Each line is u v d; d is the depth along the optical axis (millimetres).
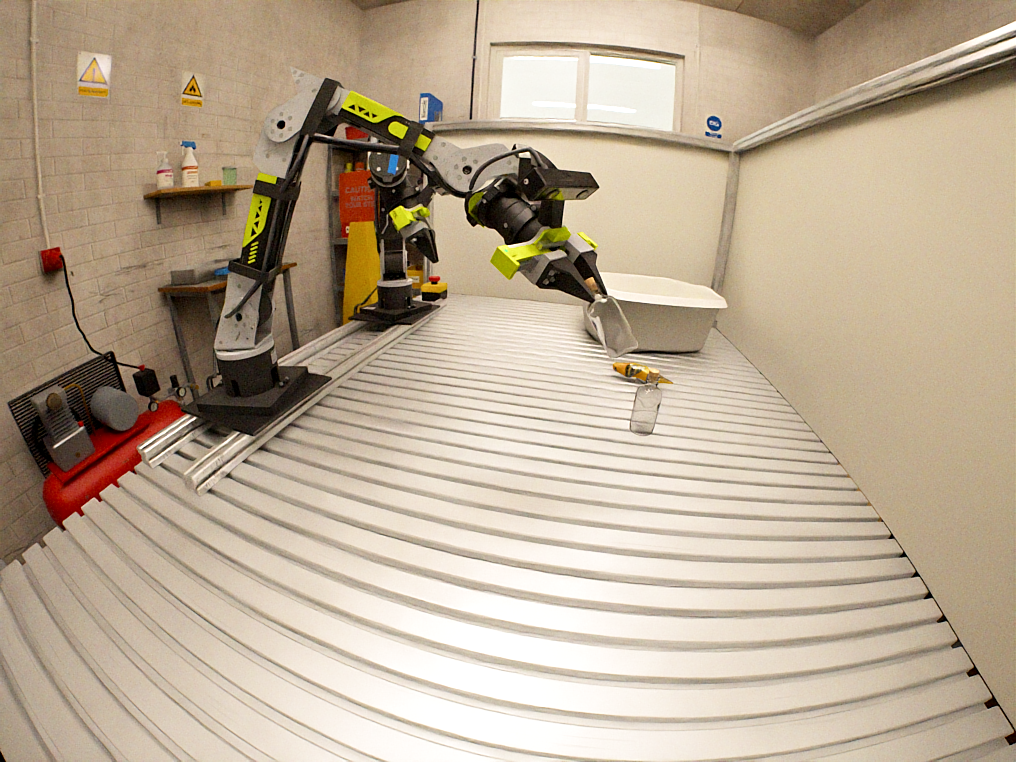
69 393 819
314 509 366
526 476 441
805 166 577
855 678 170
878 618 213
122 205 980
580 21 2008
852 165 423
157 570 236
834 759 118
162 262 1274
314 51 1832
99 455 837
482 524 366
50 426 661
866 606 237
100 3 490
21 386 642
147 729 117
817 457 474
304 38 1691
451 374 697
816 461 468
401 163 518
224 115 1374
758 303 832
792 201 648
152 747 104
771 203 750
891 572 257
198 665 181
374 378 664
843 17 1236
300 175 420
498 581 302
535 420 562
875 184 374
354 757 156
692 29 1873
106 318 1018
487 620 269
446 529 356
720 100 2077
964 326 232
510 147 1090
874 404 394
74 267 821
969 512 195
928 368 291
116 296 1054
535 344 873
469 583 304
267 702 169
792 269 664
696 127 2209
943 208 246
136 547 249
